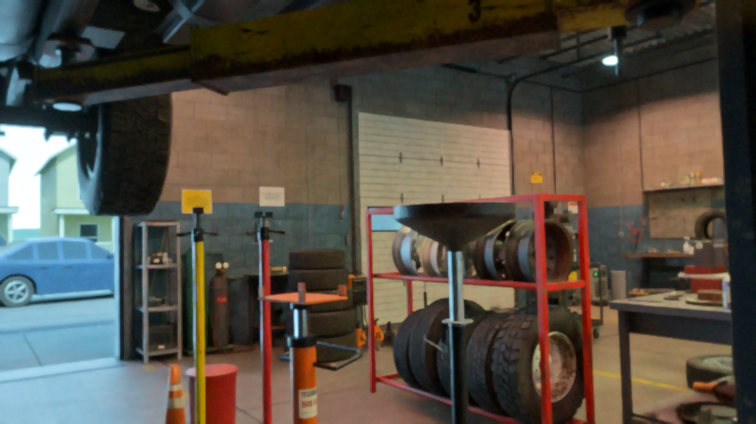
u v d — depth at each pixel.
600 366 5.414
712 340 2.969
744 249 0.994
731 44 1.012
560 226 3.591
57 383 5.304
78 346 7.229
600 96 11.068
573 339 3.590
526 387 3.295
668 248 9.973
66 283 12.778
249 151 7.311
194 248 3.068
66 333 8.334
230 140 7.173
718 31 1.030
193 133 6.910
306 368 2.478
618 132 10.756
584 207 3.563
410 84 8.898
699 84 9.560
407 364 4.192
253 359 6.152
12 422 4.156
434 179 9.010
